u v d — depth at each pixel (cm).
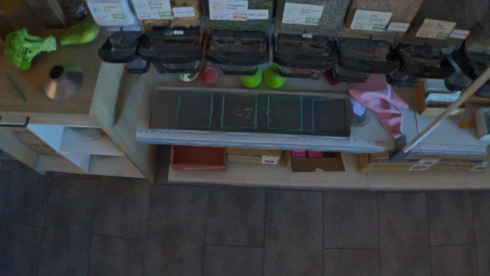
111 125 125.2
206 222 182.0
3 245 173.5
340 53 83.0
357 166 181.3
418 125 125.3
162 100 127.2
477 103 128.9
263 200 186.6
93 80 109.0
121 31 83.2
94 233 178.4
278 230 180.9
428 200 186.7
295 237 179.7
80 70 109.3
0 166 189.7
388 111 124.9
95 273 170.7
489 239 177.8
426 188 177.2
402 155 121.0
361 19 73.6
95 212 182.6
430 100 124.1
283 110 126.2
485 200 186.3
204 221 182.2
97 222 180.6
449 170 178.6
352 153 183.8
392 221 182.6
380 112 126.5
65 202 184.0
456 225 181.2
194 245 177.6
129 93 143.3
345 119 125.2
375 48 80.4
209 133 123.2
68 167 180.3
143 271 172.1
